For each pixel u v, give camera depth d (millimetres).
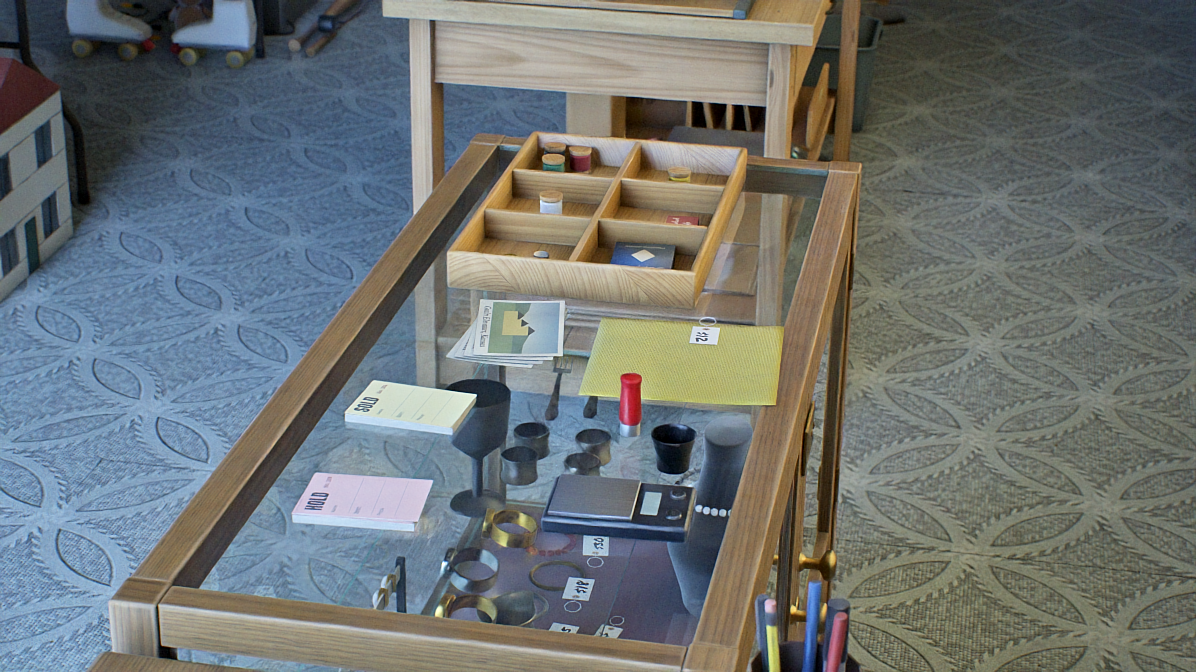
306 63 6297
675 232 2352
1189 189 5404
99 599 3495
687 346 2146
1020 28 6769
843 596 3540
